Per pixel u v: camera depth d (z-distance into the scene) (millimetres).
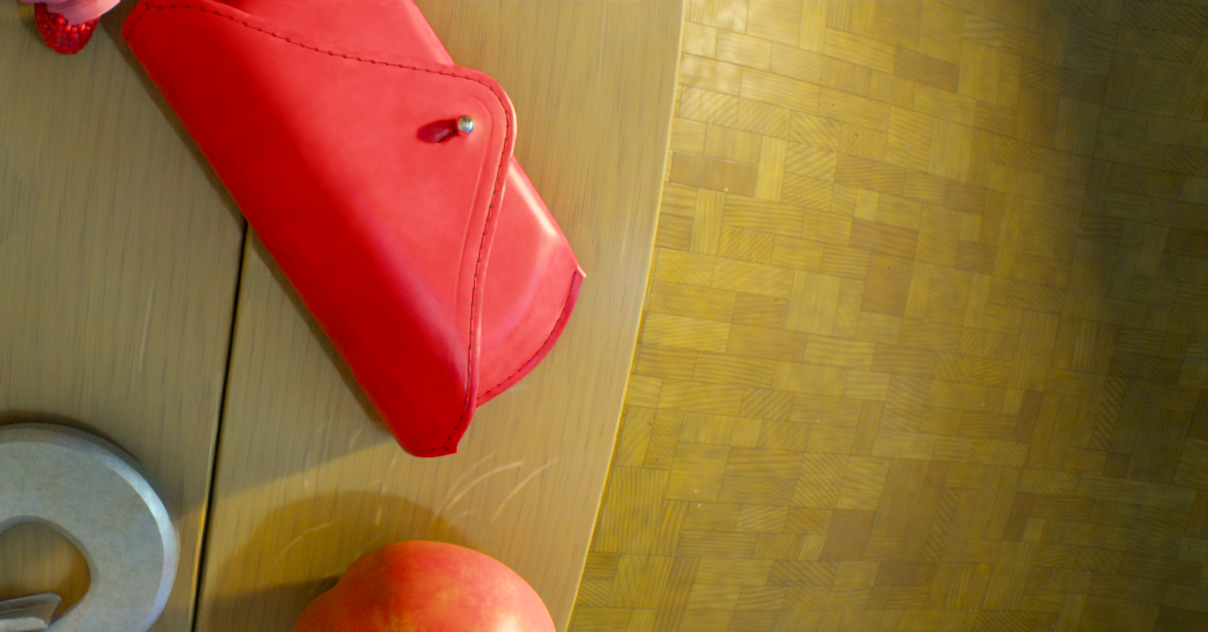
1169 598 1087
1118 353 1040
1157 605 1089
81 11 264
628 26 283
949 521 1078
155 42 261
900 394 1056
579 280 289
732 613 1099
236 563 309
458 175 264
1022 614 1096
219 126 262
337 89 257
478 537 306
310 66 256
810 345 1050
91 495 287
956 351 1046
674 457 1072
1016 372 1048
